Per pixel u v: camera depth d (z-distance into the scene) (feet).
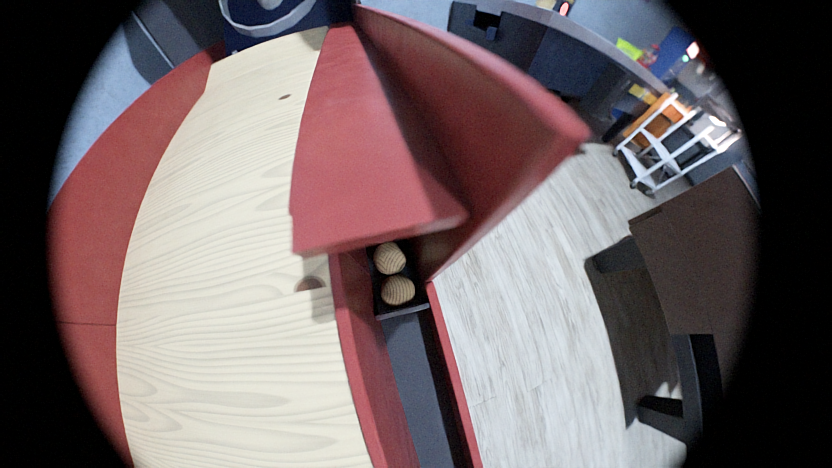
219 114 1.068
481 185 0.273
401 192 0.337
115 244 0.534
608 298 2.298
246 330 0.565
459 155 0.315
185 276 0.612
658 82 1.653
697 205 0.735
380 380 0.671
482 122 0.219
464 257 2.590
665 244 1.137
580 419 1.556
